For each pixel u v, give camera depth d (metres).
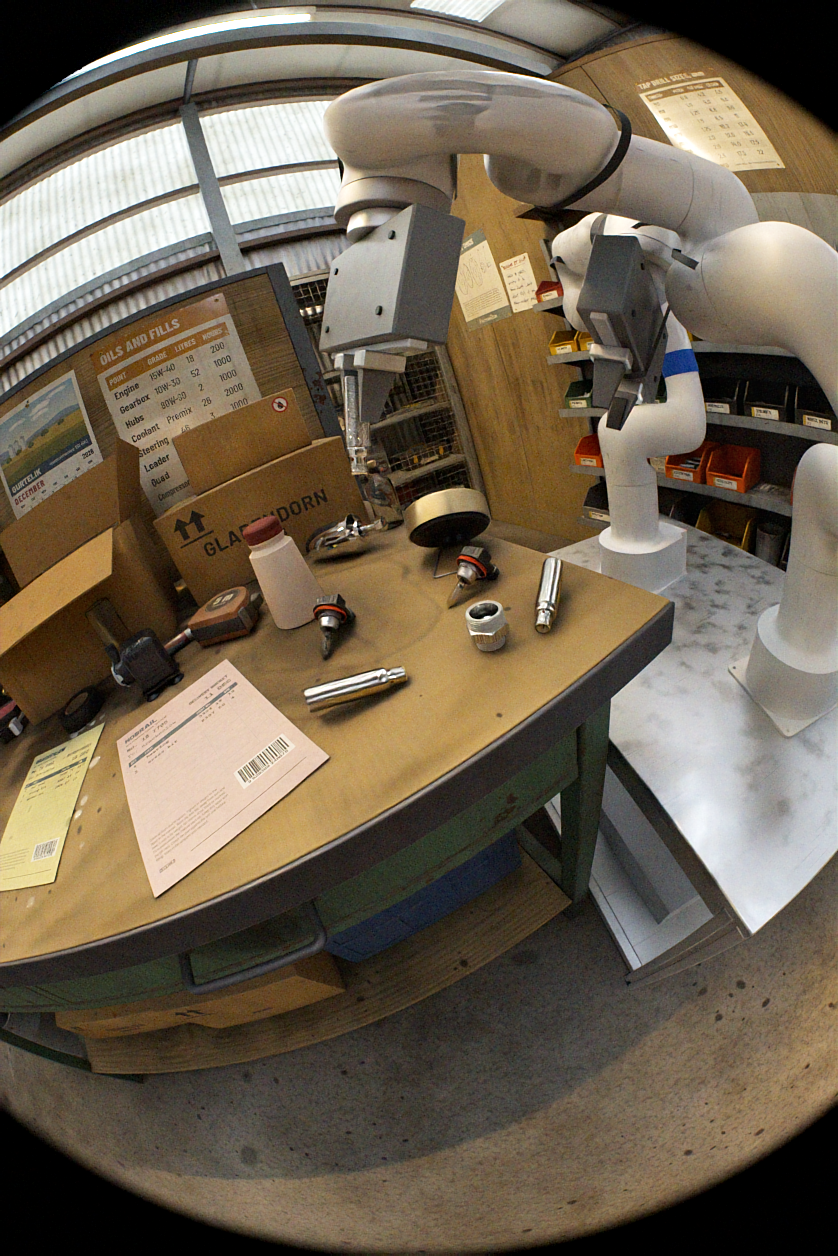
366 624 0.362
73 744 0.331
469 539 0.420
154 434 0.628
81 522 0.548
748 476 0.976
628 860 0.623
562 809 0.447
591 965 0.594
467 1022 0.557
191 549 0.513
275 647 0.376
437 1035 0.541
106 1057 0.303
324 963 0.560
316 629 0.381
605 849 0.710
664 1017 0.413
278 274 0.598
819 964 0.288
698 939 0.246
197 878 0.176
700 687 0.391
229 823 0.207
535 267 1.336
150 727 0.318
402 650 0.312
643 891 0.573
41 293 1.276
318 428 0.784
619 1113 0.240
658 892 0.514
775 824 0.227
